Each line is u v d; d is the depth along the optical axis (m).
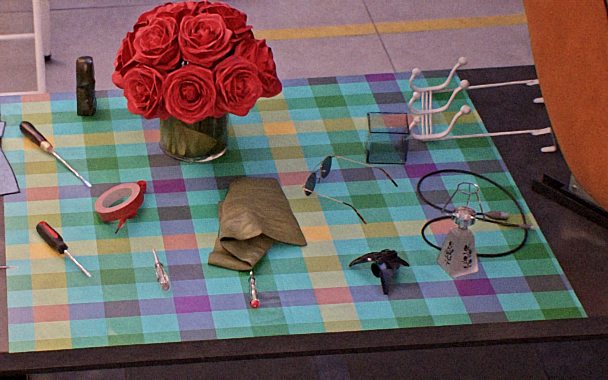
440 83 3.341
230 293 2.753
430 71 3.385
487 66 4.909
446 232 2.892
